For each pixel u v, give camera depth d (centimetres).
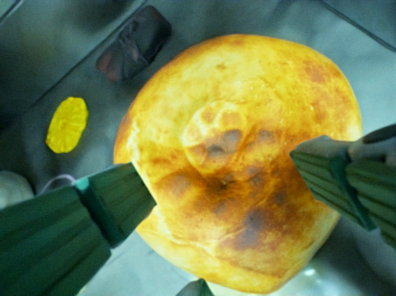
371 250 15.9
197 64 21.0
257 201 16.2
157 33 27.4
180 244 17.0
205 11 28.7
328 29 21.5
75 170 30.6
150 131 21.6
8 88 35.5
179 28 29.8
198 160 21.4
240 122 20.5
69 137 31.9
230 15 26.8
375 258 15.7
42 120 37.1
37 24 30.5
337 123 15.3
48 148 34.4
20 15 29.0
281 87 18.2
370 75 18.9
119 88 31.4
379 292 15.2
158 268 22.0
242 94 20.3
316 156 6.2
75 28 32.8
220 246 15.9
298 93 17.2
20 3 28.2
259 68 19.1
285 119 18.2
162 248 17.9
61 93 36.9
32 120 38.3
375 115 18.0
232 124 20.8
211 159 20.9
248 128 19.9
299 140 16.9
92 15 32.4
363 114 18.4
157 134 21.7
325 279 16.5
